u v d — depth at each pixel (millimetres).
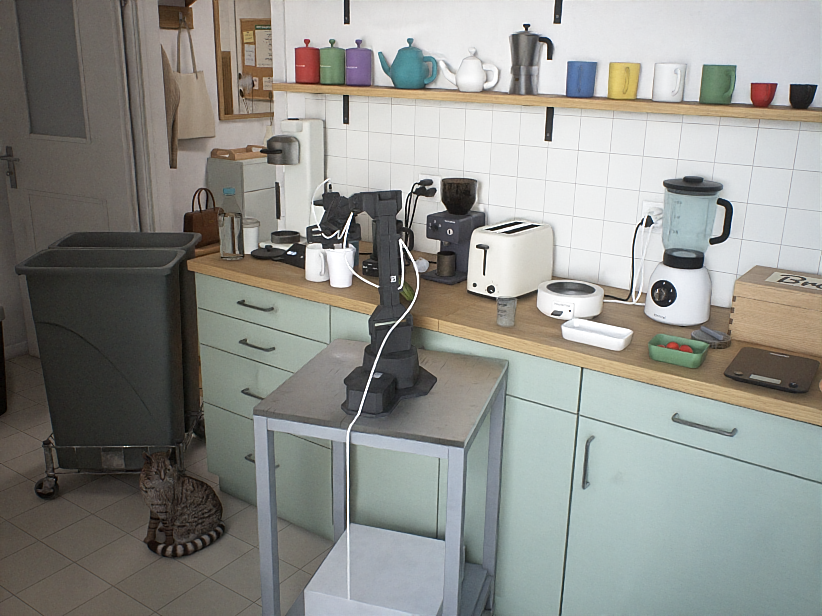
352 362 1997
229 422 2769
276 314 2502
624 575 1998
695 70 2161
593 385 1921
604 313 2187
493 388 1864
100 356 2735
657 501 1897
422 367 1951
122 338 2712
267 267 2580
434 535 2338
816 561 1713
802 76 2017
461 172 2651
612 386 1893
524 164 2512
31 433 3386
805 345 1910
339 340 2147
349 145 2895
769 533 1758
